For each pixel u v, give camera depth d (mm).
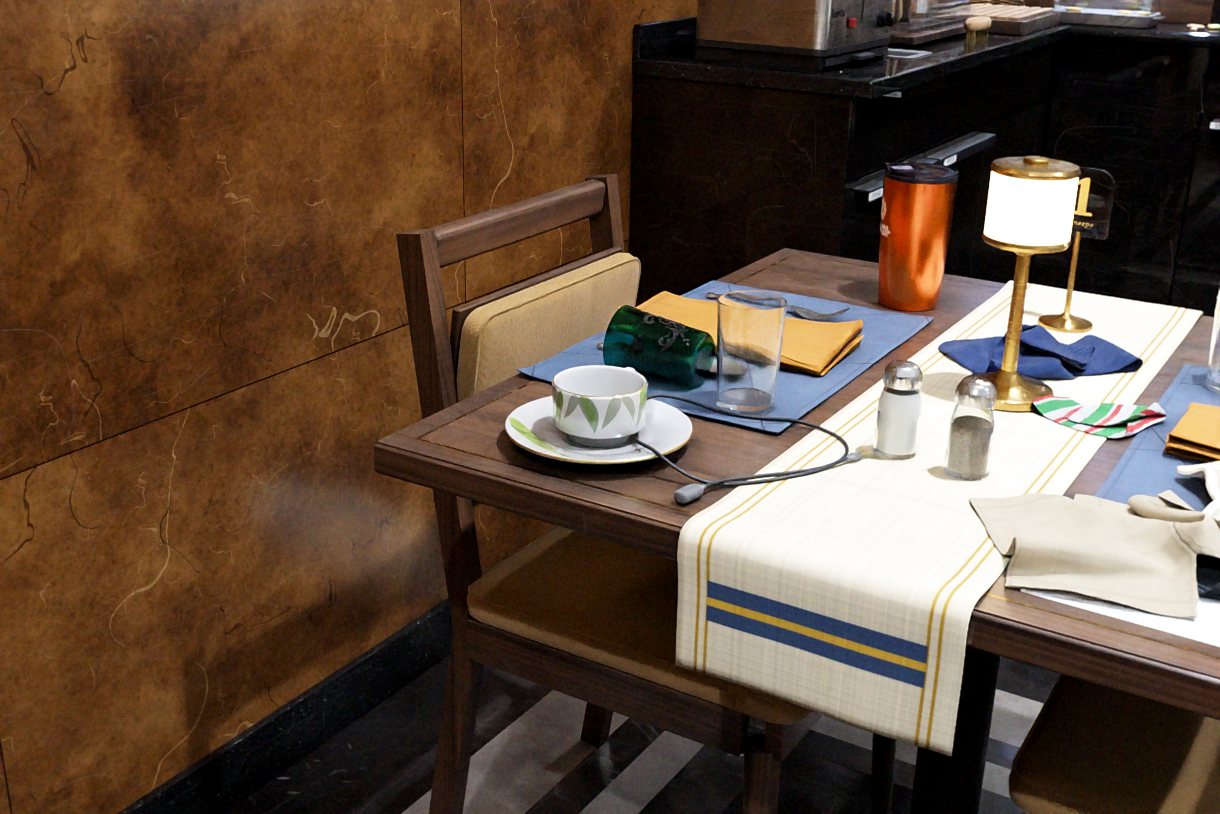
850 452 1284
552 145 2341
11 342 1520
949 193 1665
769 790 1478
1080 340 1583
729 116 2435
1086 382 1479
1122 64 3284
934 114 2676
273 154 1796
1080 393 1446
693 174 2507
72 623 1673
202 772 1902
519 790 2023
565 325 1683
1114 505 1170
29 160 1492
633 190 2584
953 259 2974
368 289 2012
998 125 3054
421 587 2280
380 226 2006
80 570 1667
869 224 2498
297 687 2061
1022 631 995
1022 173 1315
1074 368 1507
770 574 1084
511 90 2210
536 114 2282
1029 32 3058
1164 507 1110
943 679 1033
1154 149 3302
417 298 1533
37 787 1679
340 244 1941
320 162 1873
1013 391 1402
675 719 1500
